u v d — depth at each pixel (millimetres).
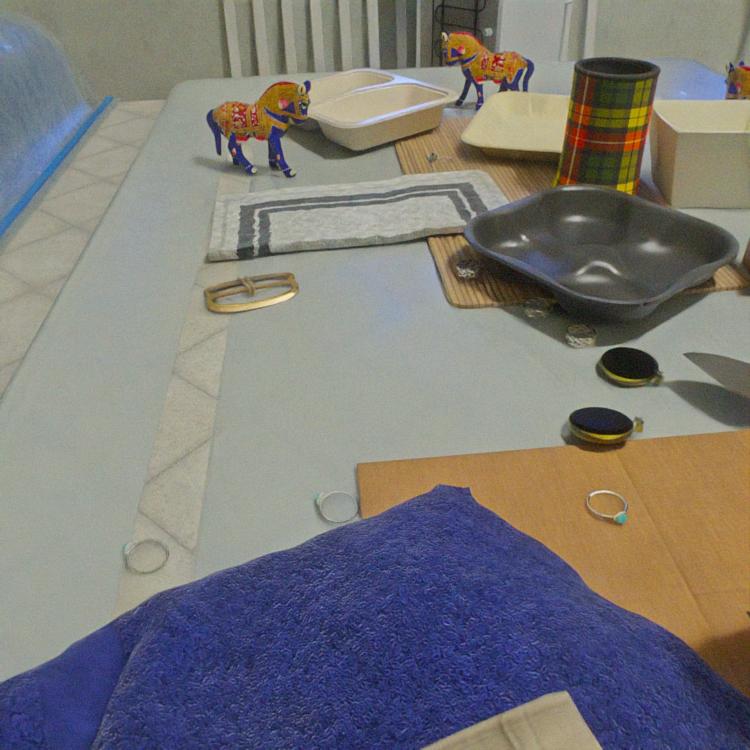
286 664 269
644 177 736
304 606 285
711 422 415
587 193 620
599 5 2232
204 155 828
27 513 369
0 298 560
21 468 397
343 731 243
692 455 383
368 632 264
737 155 619
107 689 276
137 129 922
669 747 223
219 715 260
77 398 450
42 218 689
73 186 758
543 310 504
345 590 282
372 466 383
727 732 231
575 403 433
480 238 568
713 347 478
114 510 370
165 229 659
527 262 565
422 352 482
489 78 914
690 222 561
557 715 221
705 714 234
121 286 570
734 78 738
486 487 368
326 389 451
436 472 378
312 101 937
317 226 631
